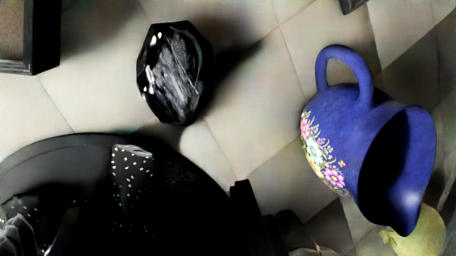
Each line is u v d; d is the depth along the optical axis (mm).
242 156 283
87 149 229
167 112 212
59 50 200
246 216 73
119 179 236
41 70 170
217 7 230
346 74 291
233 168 285
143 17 215
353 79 296
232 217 89
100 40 210
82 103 220
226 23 236
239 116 268
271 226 80
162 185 262
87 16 202
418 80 329
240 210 77
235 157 281
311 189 327
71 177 232
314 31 264
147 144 244
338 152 200
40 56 166
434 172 405
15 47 152
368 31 283
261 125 279
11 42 150
